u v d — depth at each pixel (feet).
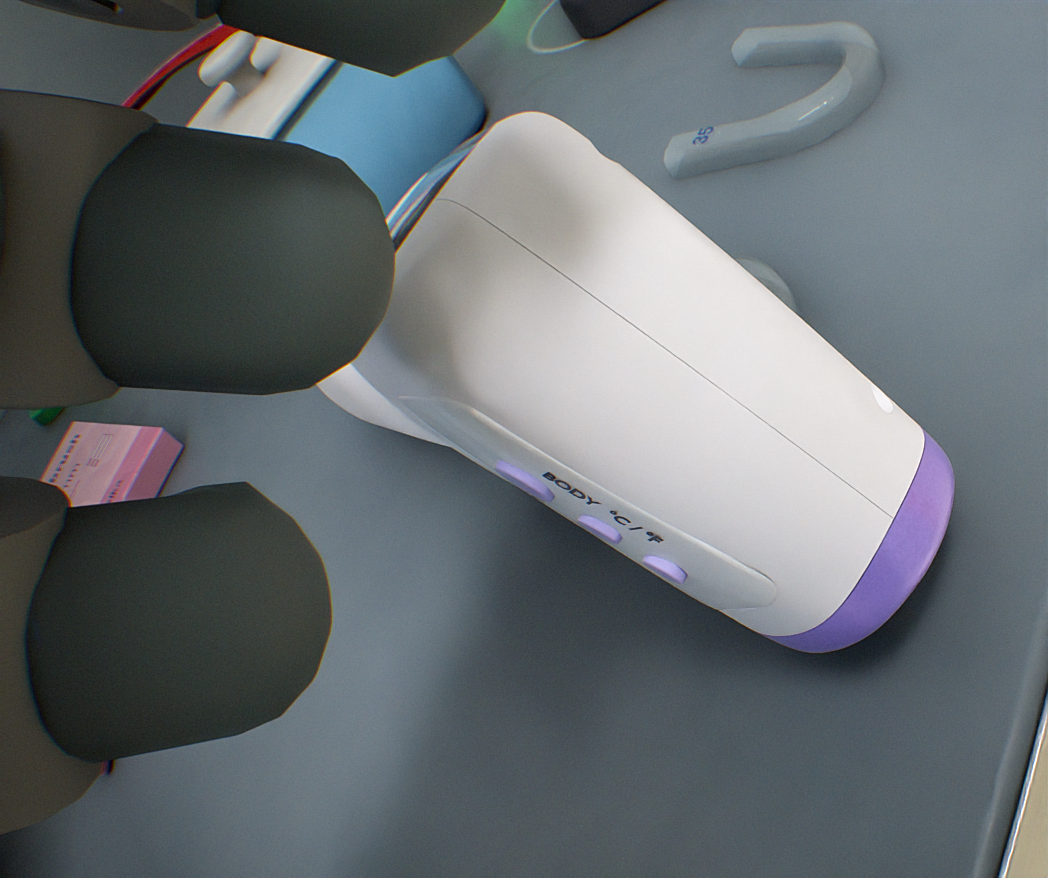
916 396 0.605
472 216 0.340
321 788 0.604
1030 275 0.626
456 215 0.338
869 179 0.733
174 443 0.914
